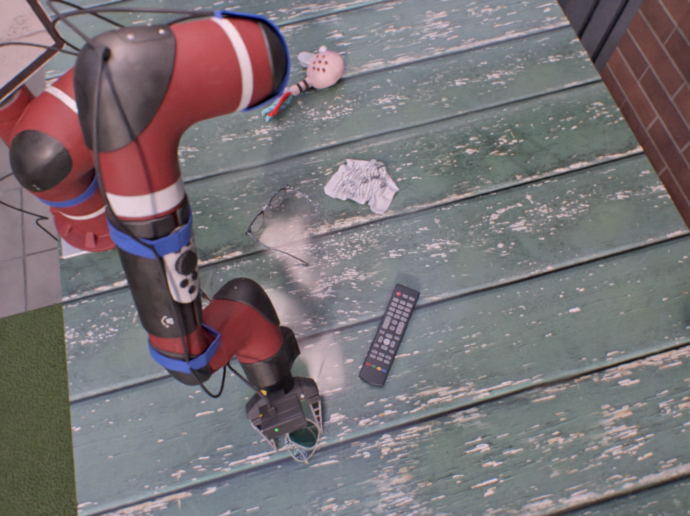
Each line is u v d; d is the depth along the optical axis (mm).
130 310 1131
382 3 1436
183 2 1460
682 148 1314
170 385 1069
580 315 1097
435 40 1382
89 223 1130
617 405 1028
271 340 887
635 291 1112
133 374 1080
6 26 783
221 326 811
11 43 774
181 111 573
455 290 1126
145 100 539
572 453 998
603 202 1192
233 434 1030
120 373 1081
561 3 2425
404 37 1389
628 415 1021
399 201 1209
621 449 998
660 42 1297
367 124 1291
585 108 1288
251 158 1265
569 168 1228
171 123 574
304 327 1106
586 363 1060
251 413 950
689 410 1021
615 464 989
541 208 1191
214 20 600
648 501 964
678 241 1151
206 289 1144
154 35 547
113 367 1087
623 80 1461
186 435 1032
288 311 1120
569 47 1360
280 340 907
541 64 1342
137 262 641
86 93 533
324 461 1007
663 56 1299
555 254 1149
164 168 595
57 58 1399
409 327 1099
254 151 1272
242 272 1156
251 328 850
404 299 1096
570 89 1311
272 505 981
